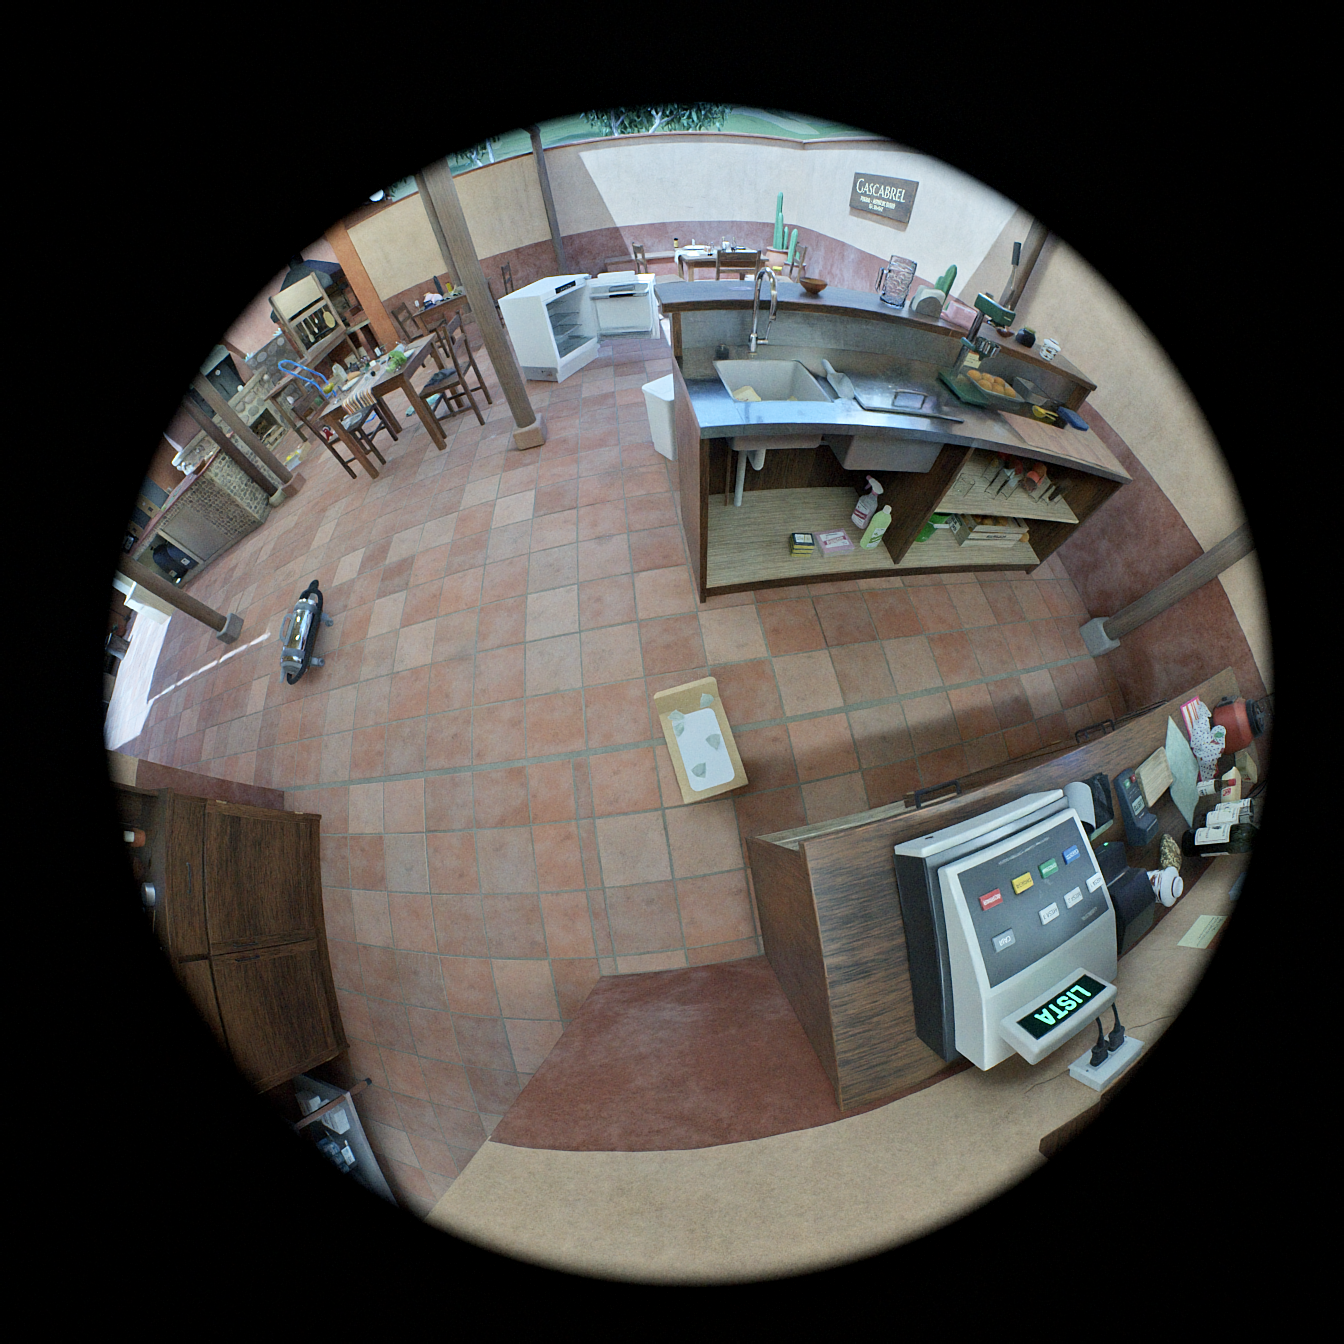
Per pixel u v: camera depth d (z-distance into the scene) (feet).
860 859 1.734
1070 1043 0.941
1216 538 2.244
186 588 7.430
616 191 7.879
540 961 4.032
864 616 5.510
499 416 7.882
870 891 1.675
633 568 5.895
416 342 6.018
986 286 4.491
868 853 1.741
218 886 2.308
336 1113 2.192
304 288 5.460
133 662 6.571
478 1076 3.363
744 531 5.520
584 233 9.609
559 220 8.715
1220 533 2.141
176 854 1.819
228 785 3.514
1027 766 2.636
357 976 3.760
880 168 4.299
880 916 1.627
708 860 4.457
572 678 5.300
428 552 6.307
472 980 3.898
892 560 5.319
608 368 8.449
